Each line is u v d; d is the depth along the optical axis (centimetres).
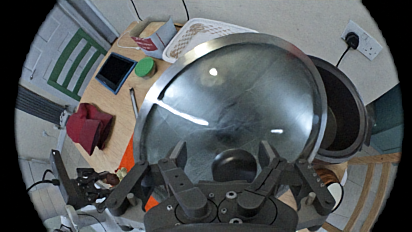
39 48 68.8
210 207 7.7
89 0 55.7
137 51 63.1
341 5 19.4
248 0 38.8
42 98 102.5
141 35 51.0
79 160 145.3
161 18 49.8
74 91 76.9
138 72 53.9
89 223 51.9
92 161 54.3
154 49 51.2
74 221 17.2
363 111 25.2
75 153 149.2
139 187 9.9
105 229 64.6
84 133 48.9
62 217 36.6
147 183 11.8
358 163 49.0
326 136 38.1
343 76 28.2
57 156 20.2
